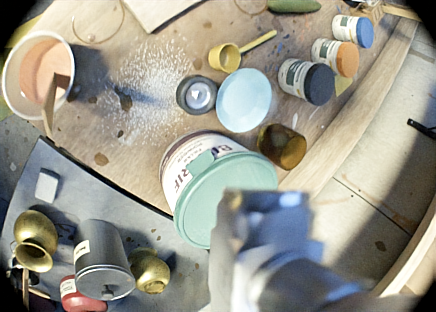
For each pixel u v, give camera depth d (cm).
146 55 28.4
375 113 52.0
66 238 44.4
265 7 32.8
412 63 52.3
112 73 27.1
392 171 44.7
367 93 55.1
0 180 82.3
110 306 65.2
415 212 35.6
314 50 41.7
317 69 33.8
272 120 46.5
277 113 46.3
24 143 86.6
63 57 17.9
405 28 54.7
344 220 47.2
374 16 37.6
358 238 42.6
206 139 34.4
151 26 25.3
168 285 60.1
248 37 34.6
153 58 29.1
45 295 45.3
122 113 30.8
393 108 51.8
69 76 19.4
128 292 41.8
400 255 31.9
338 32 41.4
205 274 56.0
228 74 36.5
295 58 41.6
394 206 40.3
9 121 75.6
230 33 32.7
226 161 27.8
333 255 44.2
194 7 27.7
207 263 57.7
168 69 31.1
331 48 37.9
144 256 55.7
